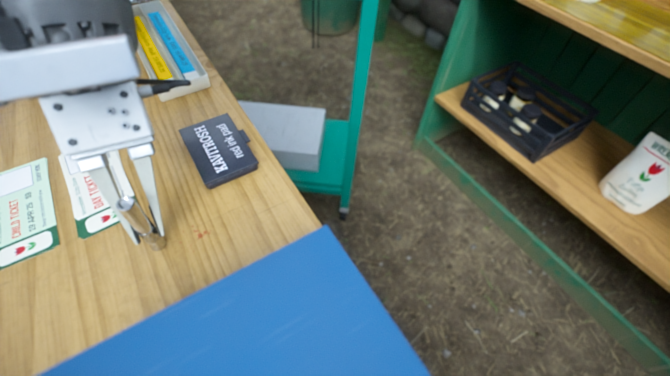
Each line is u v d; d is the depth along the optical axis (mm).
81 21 242
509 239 1377
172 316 222
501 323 1174
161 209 375
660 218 1050
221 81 518
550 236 1389
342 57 2151
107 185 298
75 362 204
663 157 944
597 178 1144
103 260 337
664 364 1038
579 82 1316
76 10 239
